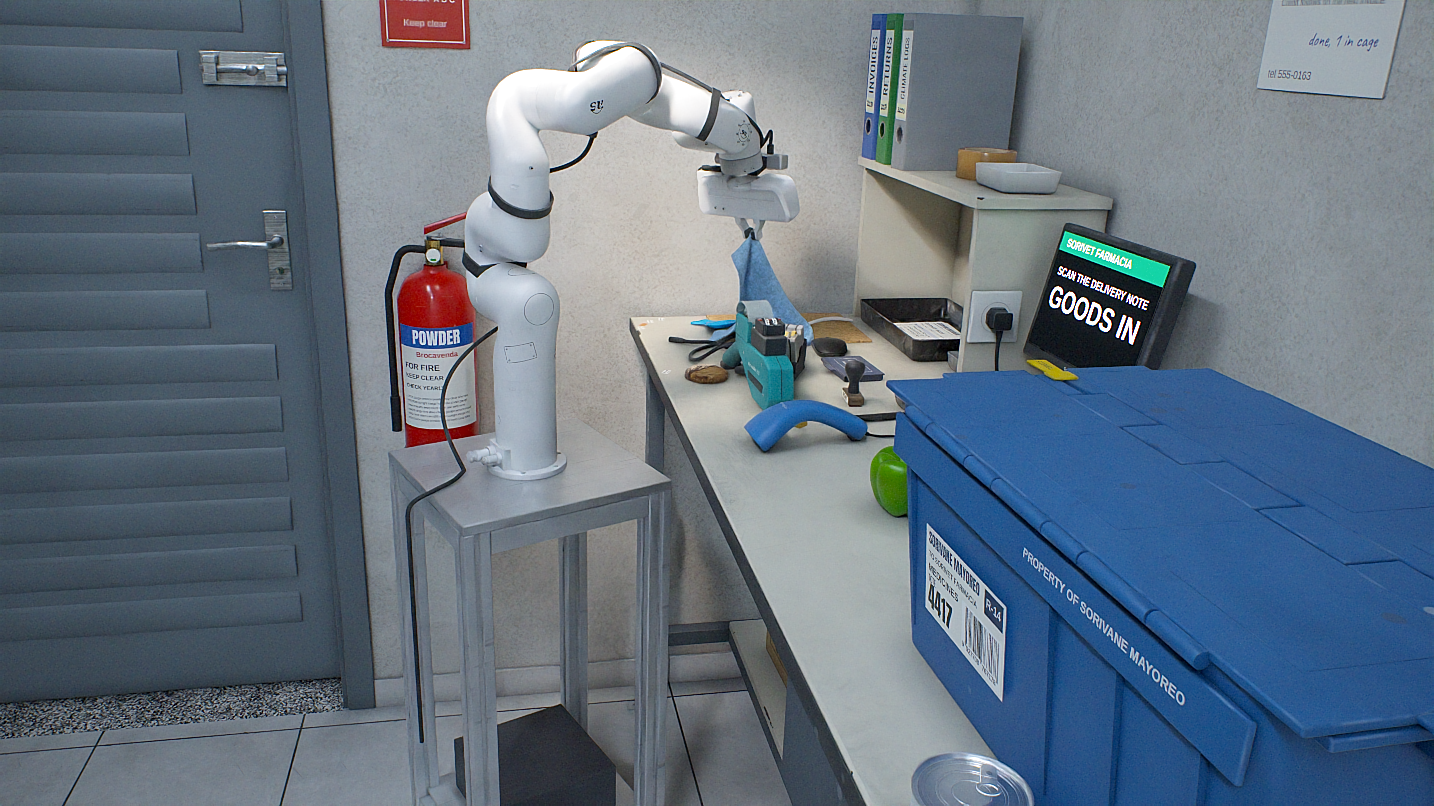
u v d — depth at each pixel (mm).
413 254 2120
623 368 2280
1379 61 1191
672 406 1694
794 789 1079
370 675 2383
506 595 2398
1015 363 1770
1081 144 1804
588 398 2286
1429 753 561
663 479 1682
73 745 2255
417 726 1891
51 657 2358
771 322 1667
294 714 2381
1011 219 1686
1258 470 826
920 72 1903
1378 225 1203
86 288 2129
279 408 2274
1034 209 1679
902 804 828
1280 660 568
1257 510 761
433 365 2027
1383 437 1206
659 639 1766
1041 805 808
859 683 981
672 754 2295
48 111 2016
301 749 2269
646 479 1680
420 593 1818
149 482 2271
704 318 2214
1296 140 1322
